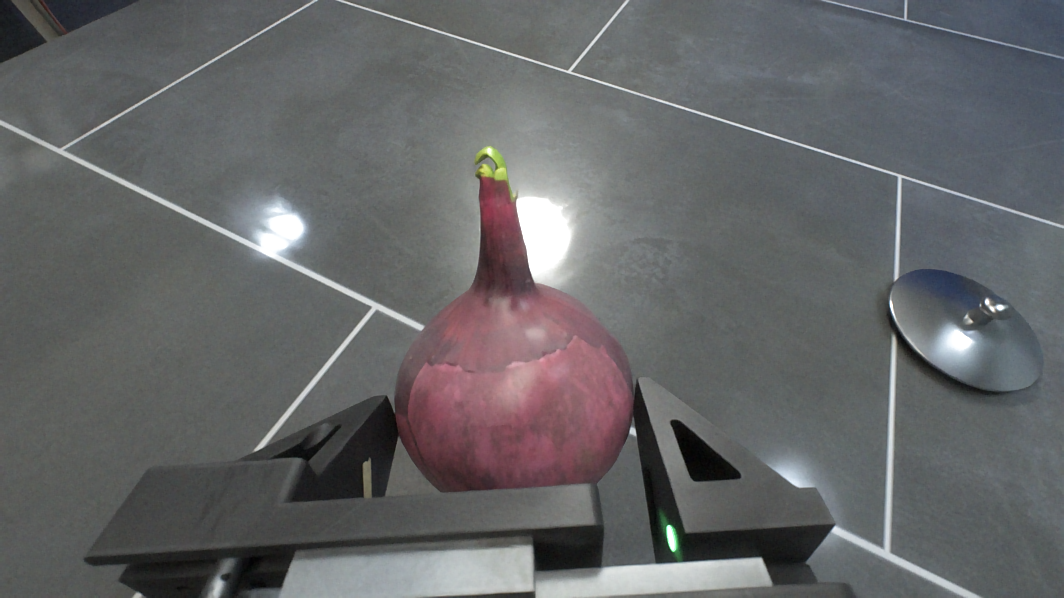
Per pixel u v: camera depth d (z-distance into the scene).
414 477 0.234
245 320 0.281
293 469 0.082
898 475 0.244
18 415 0.243
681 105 0.426
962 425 0.261
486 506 0.073
